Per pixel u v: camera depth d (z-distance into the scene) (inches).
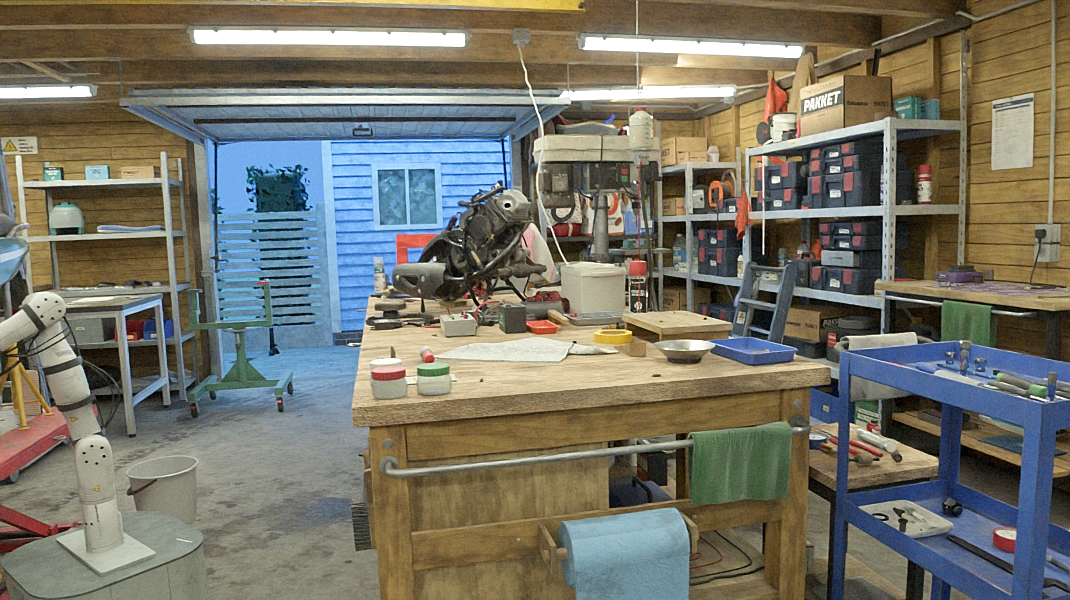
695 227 239.56
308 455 143.19
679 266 216.19
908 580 66.59
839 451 60.24
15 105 191.88
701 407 58.95
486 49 153.40
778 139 158.14
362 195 278.77
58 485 127.27
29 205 195.37
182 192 203.65
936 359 61.84
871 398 63.14
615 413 57.26
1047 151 109.93
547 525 56.40
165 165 186.67
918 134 136.73
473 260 101.97
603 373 60.06
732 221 219.27
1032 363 54.21
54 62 154.86
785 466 57.35
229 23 119.94
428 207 287.97
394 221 285.48
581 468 58.04
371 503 71.70
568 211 215.10
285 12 121.81
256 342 275.27
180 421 171.80
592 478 58.35
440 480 55.48
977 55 122.27
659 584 52.75
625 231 221.28
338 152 274.99
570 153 124.15
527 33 130.20
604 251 130.42
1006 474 118.32
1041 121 110.61
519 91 155.10
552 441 56.28
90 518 72.83
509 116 195.34
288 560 96.59
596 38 134.64
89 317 153.79
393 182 283.86
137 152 200.56
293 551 99.38
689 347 66.25
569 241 234.51
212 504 117.52
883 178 127.41
